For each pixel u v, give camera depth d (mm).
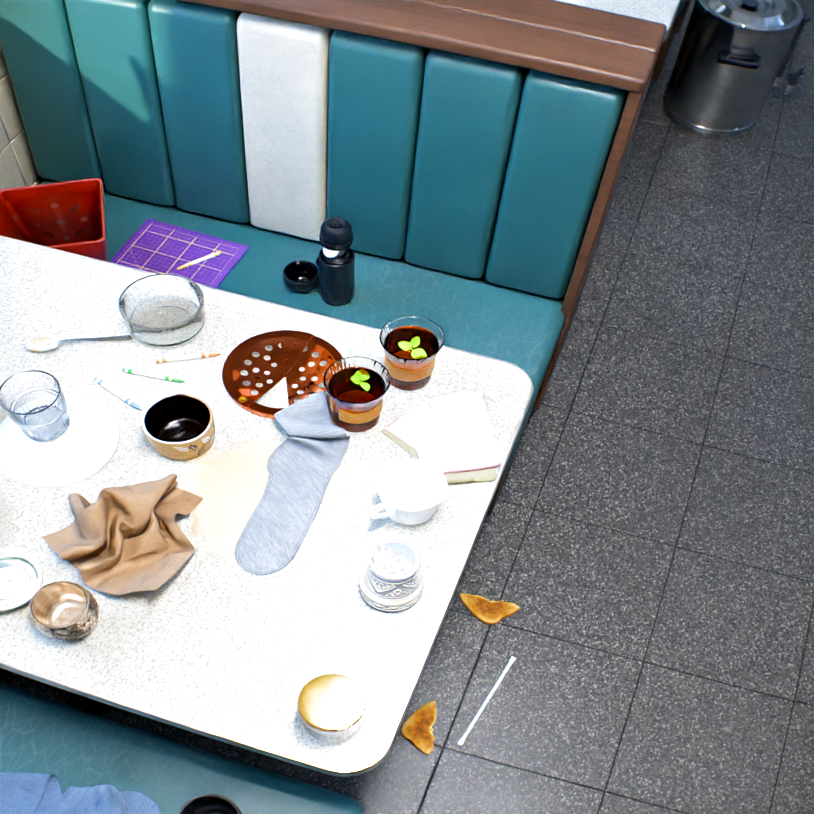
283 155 1843
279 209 1970
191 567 1302
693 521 2205
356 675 1226
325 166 1855
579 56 1505
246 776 1418
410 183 1830
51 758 1414
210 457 1400
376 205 1883
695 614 2074
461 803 1829
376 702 1207
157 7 1638
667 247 2695
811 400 2415
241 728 1180
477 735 1908
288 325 1544
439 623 1272
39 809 1367
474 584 2096
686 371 2450
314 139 1788
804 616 2079
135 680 1209
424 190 1815
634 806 1835
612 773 1872
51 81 1848
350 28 1550
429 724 1905
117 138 1930
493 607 2055
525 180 1726
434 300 1958
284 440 1423
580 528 2184
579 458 2290
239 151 1873
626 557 2147
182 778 1408
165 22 1656
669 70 3171
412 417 1440
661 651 2023
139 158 1960
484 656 2004
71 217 1950
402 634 1261
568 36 1535
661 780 1866
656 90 3104
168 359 1488
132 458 1394
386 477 1317
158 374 1472
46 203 1912
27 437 1383
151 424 1393
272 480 1379
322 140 1793
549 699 1956
